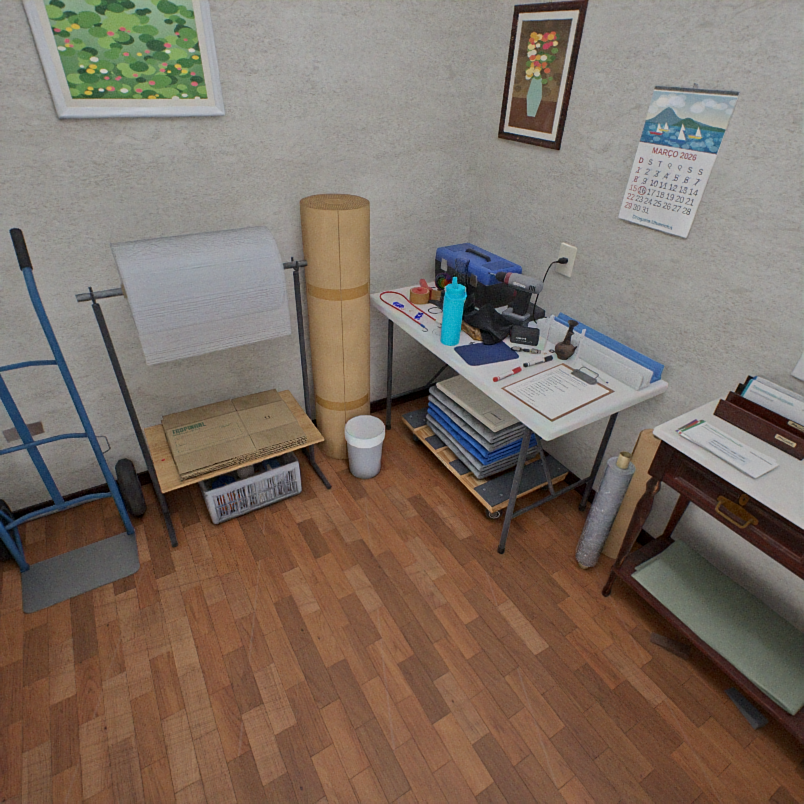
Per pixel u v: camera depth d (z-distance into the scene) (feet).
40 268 5.532
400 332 8.690
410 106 6.755
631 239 5.865
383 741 4.841
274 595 6.098
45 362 5.235
